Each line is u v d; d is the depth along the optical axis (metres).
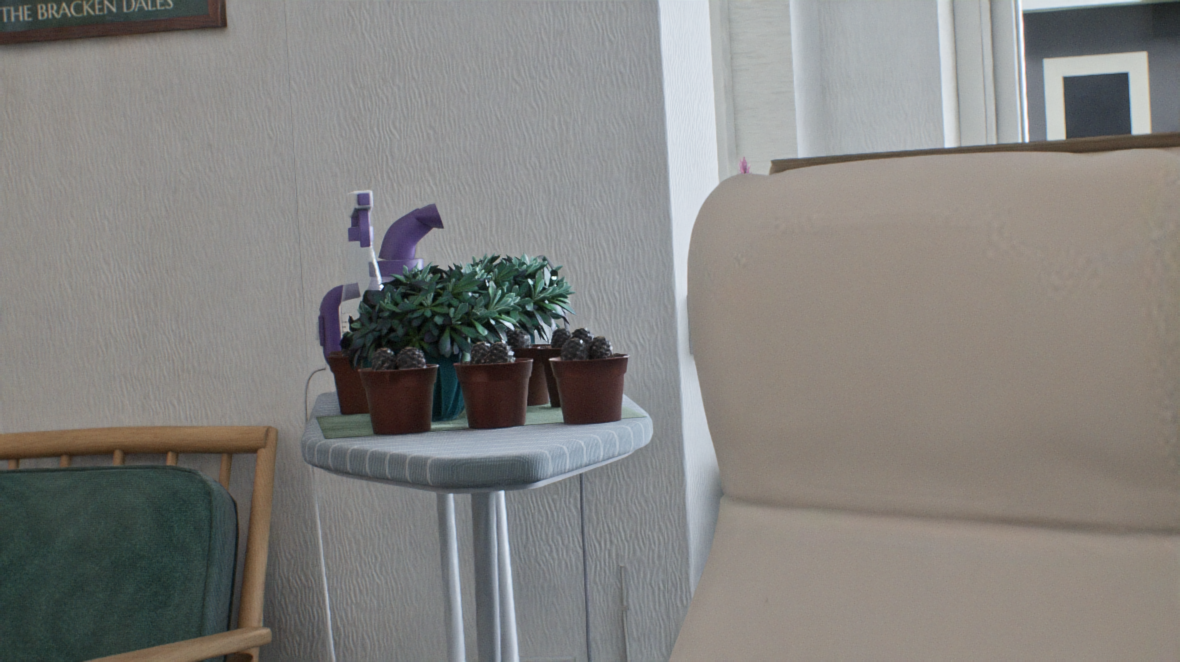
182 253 4.388
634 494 4.170
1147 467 1.507
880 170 1.664
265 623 4.379
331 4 4.281
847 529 1.684
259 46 4.324
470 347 3.223
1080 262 1.513
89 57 4.420
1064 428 1.531
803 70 4.769
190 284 4.387
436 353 3.221
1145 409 1.499
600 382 3.110
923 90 4.809
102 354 4.444
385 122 4.264
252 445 4.287
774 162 1.821
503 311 3.257
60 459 4.480
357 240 3.712
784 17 4.715
